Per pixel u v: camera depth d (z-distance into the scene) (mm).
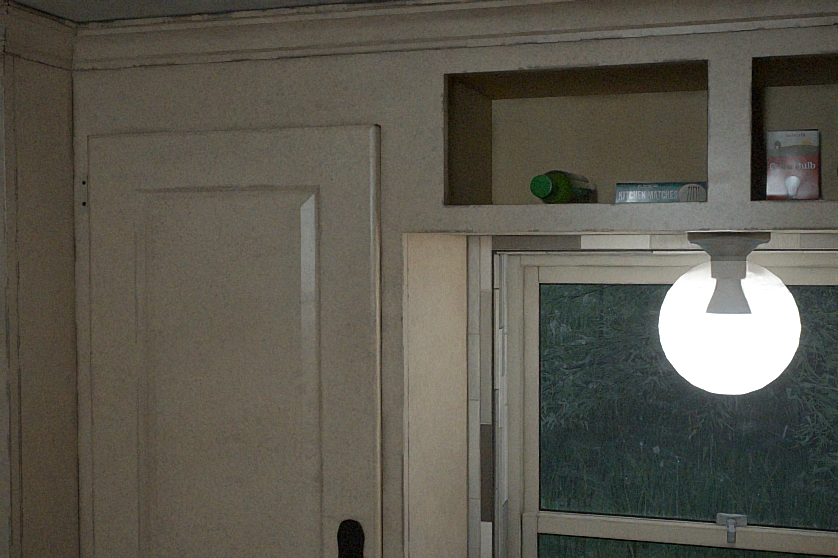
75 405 1407
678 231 1210
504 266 1621
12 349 1283
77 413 1407
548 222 1215
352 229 1263
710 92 1159
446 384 1466
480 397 1576
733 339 1286
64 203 1381
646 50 1177
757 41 1143
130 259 1352
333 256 1271
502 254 1607
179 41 1326
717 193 1160
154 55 1343
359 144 1257
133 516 1364
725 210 1158
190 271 1329
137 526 1362
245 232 1305
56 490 1369
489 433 1574
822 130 1414
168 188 1333
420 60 1253
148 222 1347
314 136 1273
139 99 1365
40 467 1337
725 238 1260
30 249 1315
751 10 1131
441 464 1443
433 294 1399
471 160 1423
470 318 1576
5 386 1278
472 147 1428
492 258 1564
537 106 1524
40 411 1336
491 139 1540
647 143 1481
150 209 1344
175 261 1335
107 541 1376
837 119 1408
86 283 1397
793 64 1250
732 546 1564
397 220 1268
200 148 1318
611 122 1494
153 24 1313
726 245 1274
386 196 1271
